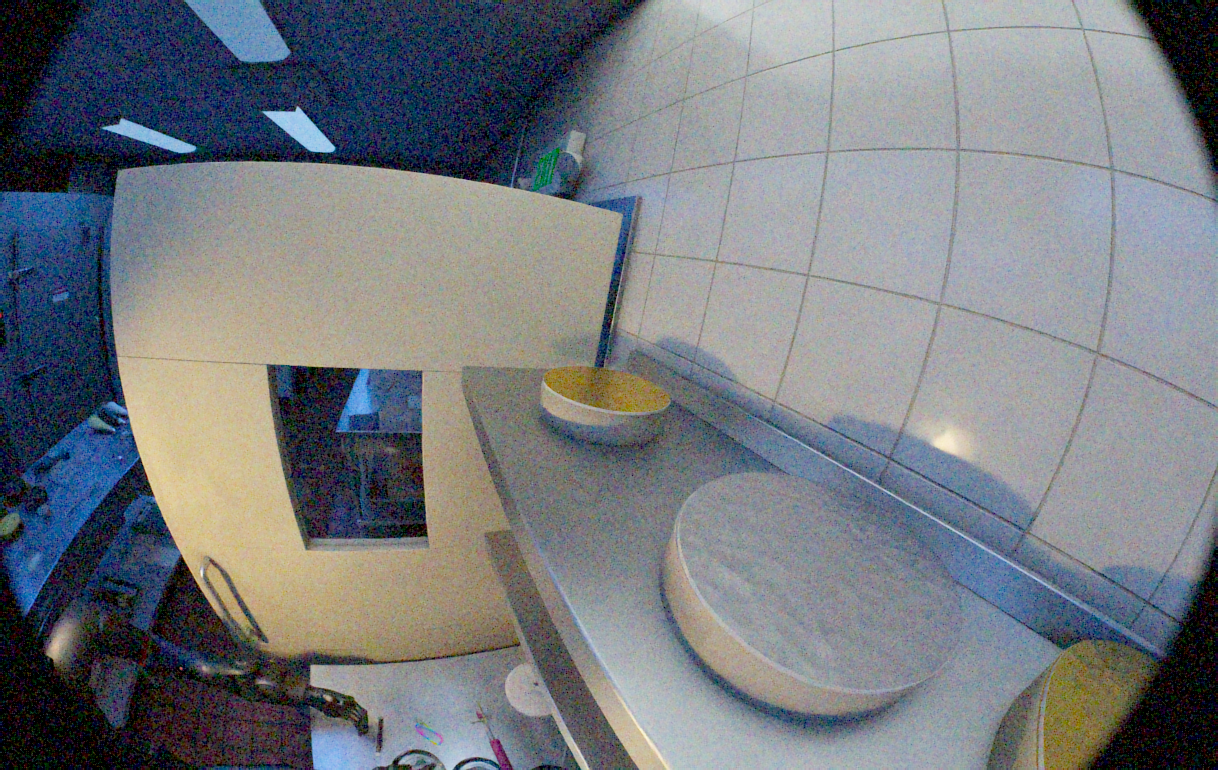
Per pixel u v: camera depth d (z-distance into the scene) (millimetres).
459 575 728
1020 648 93
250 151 2052
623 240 687
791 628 124
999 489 174
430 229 509
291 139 1934
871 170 282
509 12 789
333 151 2275
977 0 116
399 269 505
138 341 286
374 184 445
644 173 650
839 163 314
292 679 394
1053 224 133
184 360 348
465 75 1240
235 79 801
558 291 643
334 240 442
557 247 616
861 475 286
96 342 1088
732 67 437
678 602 160
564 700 332
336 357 493
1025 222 156
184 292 325
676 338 561
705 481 325
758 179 417
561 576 188
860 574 158
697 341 519
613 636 152
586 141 898
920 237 247
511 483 271
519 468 294
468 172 3298
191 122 1100
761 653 111
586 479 298
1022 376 167
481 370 515
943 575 147
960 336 218
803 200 361
